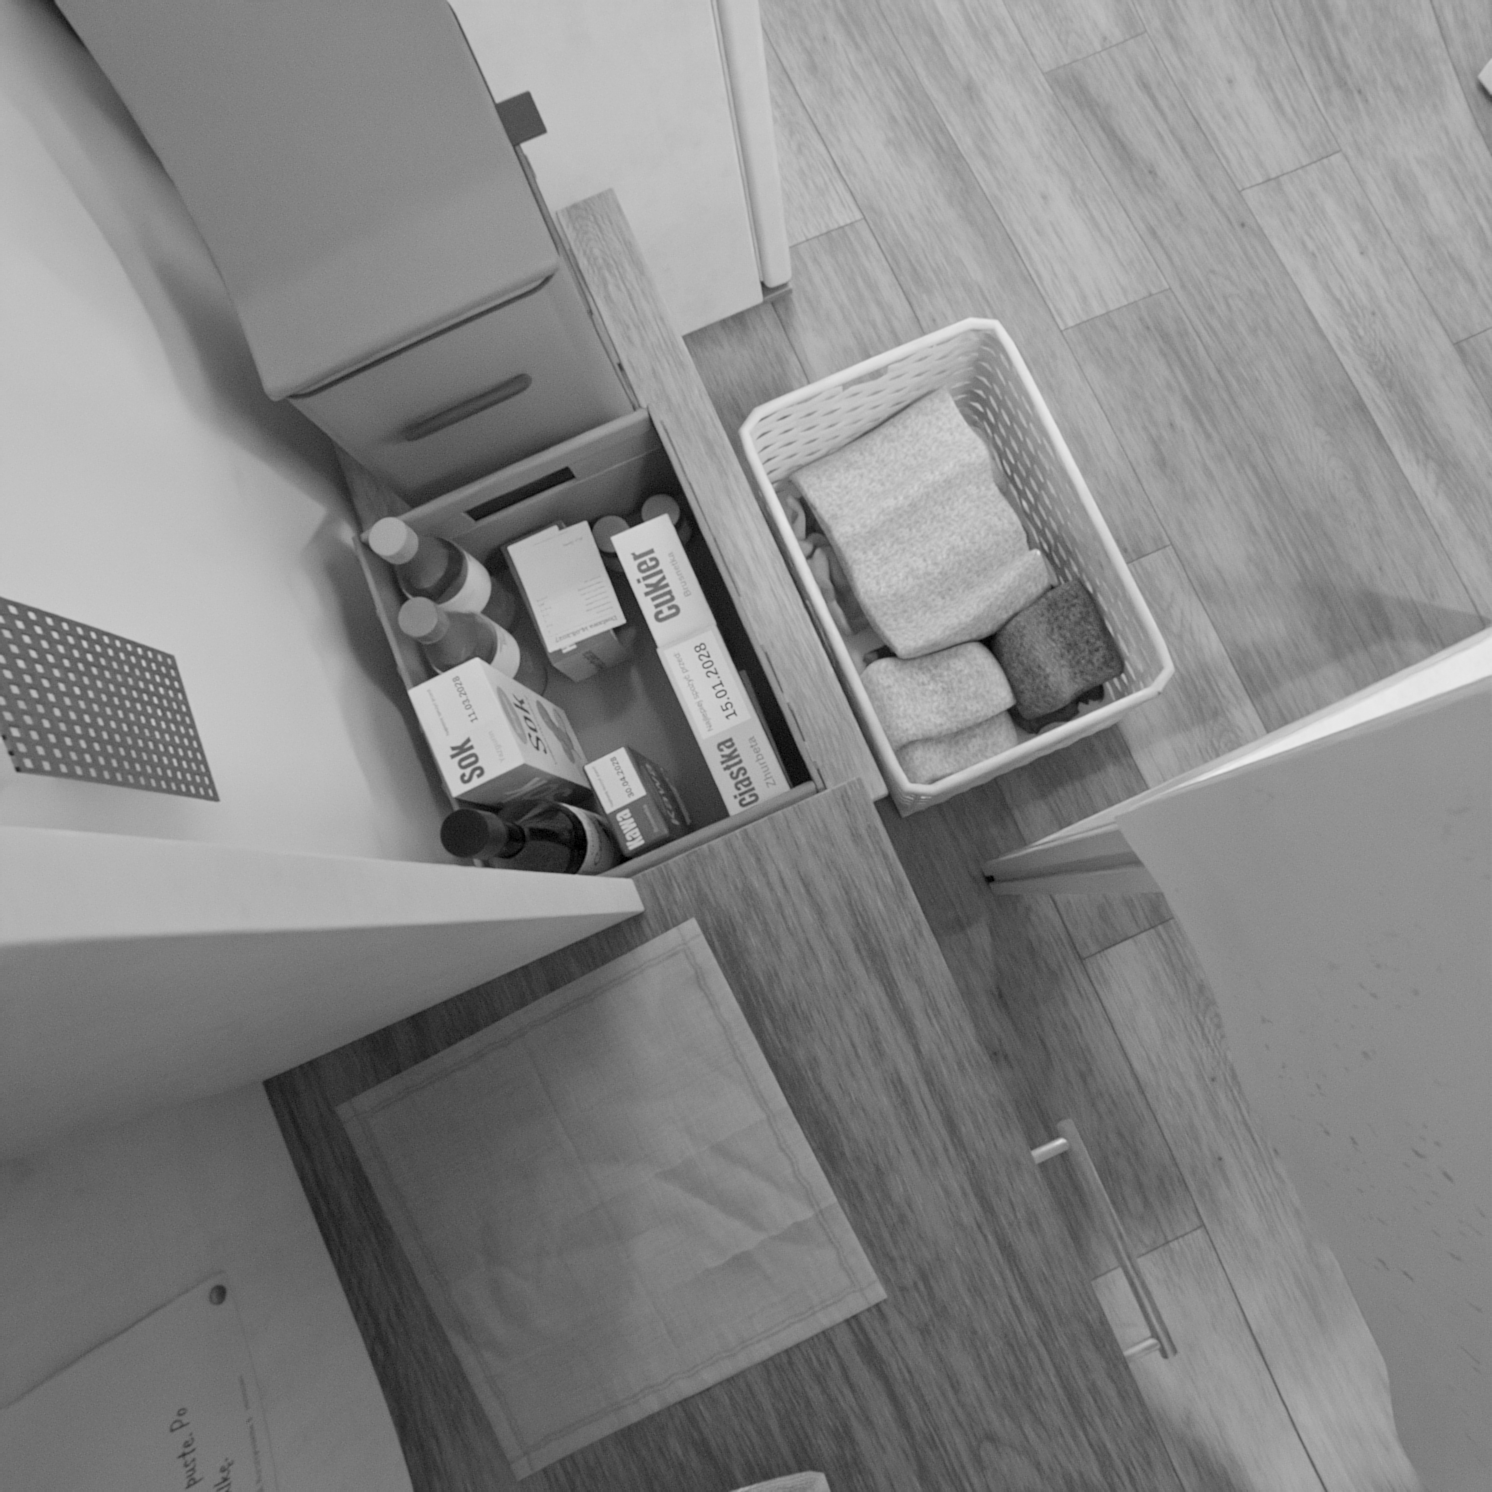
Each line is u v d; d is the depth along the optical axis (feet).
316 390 2.198
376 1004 1.186
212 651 1.985
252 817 1.890
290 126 2.221
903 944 1.556
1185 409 4.715
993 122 4.925
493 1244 1.498
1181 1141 4.289
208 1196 1.313
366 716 2.651
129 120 2.901
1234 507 4.651
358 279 2.173
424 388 2.380
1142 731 4.519
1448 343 4.758
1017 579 4.070
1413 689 1.686
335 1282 1.482
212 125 2.219
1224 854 1.282
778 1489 1.444
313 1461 1.310
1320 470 4.673
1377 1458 4.109
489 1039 1.539
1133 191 4.869
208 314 2.672
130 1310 1.158
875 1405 1.468
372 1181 1.511
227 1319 1.251
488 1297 1.488
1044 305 4.787
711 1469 1.456
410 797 2.713
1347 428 4.700
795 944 1.557
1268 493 4.659
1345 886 1.009
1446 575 4.604
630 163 3.504
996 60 4.975
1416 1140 1.035
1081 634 4.161
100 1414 1.101
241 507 2.385
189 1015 0.712
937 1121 1.521
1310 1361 4.159
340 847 2.201
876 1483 1.452
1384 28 4.970
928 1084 1.529
